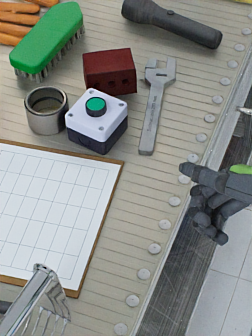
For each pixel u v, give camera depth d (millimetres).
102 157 1107
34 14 1314
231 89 1193
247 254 1914
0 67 1234
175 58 1236
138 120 1154
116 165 1095
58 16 1242
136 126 1145
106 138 1087
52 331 919
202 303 1833
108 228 1033
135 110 1166
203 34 1226
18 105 1180
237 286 1858
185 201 1063
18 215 1046
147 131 1125
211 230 824
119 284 977
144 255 1004
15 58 1183
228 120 1238
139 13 1257
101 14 1309
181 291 1602
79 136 1111
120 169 1092
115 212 1049
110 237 1023
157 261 998
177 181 1078
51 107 1173
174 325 1554
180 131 1138
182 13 1303
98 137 1082
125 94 1187
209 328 1791
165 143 1123
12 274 988
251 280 1868
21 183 1080
